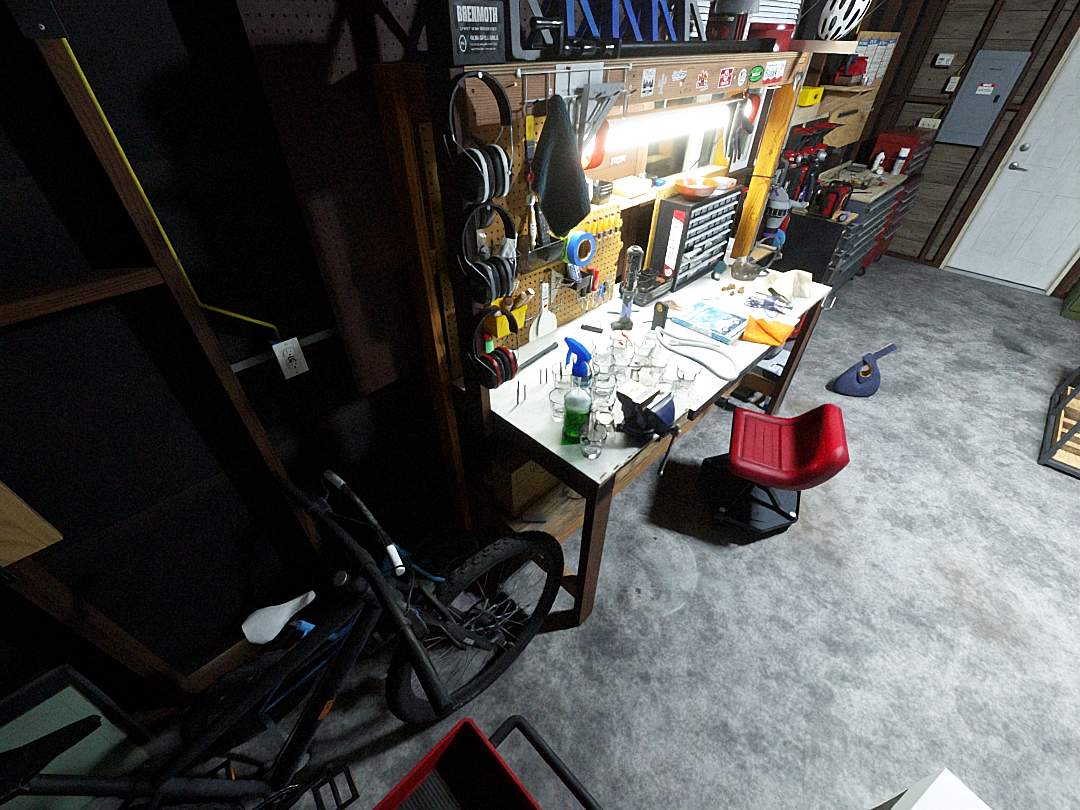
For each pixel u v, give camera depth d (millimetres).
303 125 1072
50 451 1092
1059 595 1984
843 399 3051
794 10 2319
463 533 1825
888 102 4178
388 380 1717
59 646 1315
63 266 962
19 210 882
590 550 1523
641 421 1396
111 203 970
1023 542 2193
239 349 1292
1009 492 2434
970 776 1497
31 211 894
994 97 3960
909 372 3298
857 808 1436
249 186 1130
